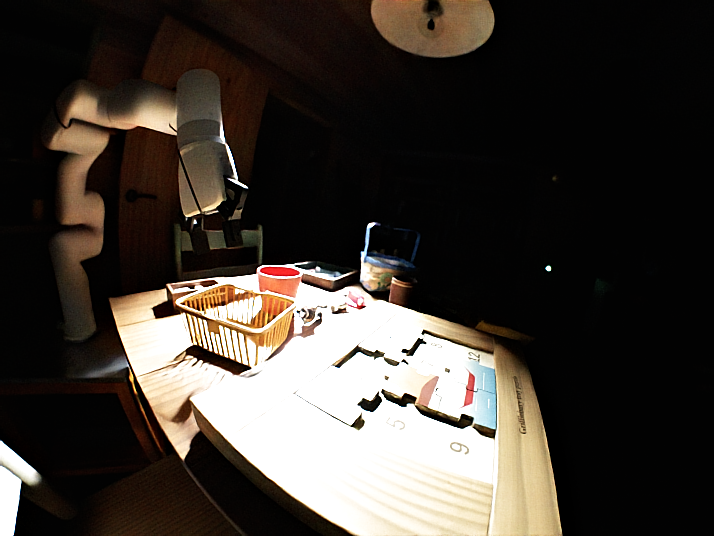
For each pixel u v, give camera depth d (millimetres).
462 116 2964
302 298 641
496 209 2626
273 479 129
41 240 411
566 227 4221
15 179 379
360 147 2848
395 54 1669
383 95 2244
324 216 2613
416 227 3162
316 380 259
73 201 324
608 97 2202
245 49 1194
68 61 366
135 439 426
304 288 728
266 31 1123
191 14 756
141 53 670
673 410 551
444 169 2645
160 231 1013
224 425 165
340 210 2644
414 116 2781
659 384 617
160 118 254
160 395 209
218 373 285
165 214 1020
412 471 154
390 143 3378
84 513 129
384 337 397
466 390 273
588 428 941
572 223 4132
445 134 3438
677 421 525
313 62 1567
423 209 2968
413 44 699
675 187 2101
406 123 2916
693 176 1617
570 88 2282
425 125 3060
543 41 1461
